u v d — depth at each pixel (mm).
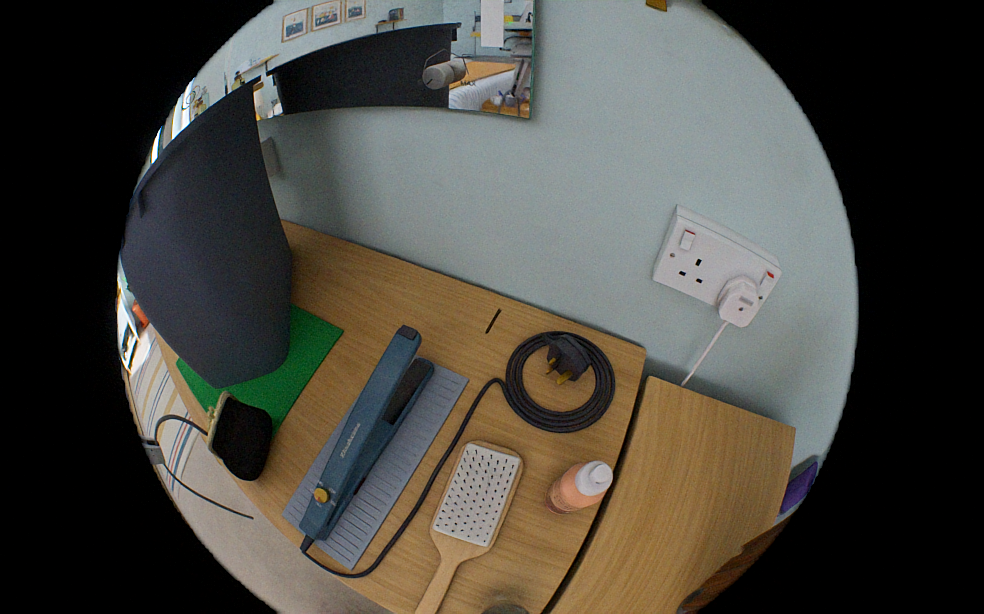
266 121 465
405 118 369
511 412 394
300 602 561
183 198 182
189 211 198
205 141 189
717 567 206
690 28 142
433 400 399
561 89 269
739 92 166
